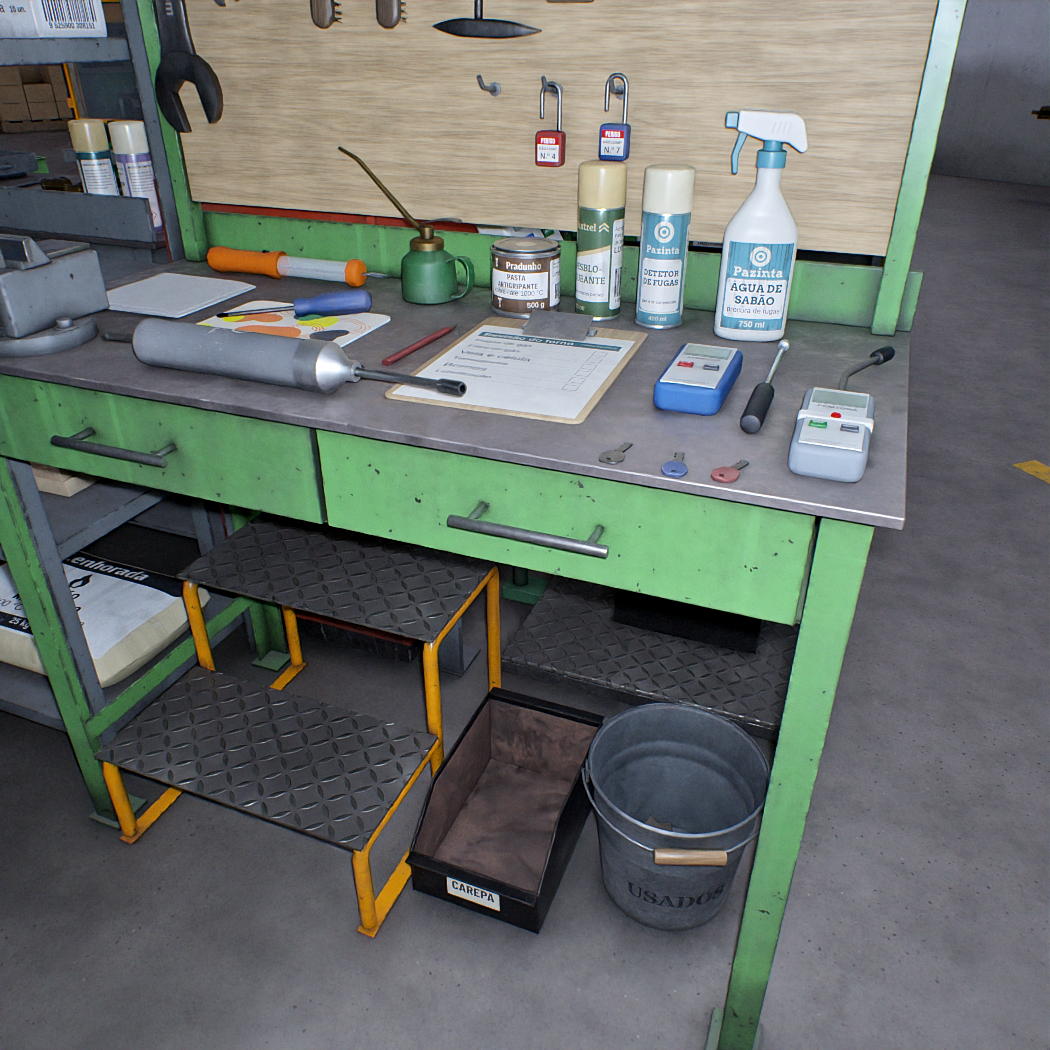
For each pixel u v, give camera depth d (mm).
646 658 1825
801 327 1167
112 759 1397
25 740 1713
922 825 1531
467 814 1531
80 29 1306
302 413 903
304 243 1428
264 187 1382
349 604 1430
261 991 1265
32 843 1496
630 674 1779
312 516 997
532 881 1411
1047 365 3645
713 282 1211
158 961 1306
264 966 1299
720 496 761
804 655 840
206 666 1602
